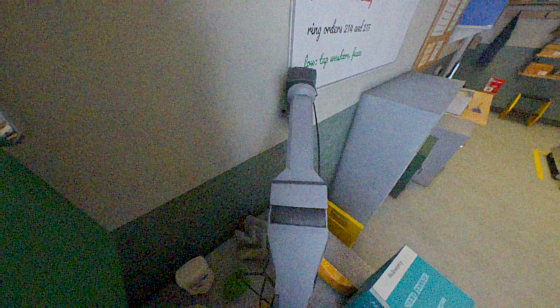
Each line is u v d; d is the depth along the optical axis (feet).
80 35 0.696
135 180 1.107
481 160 8.017
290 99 1.106
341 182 4.167
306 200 0.789
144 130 1.008
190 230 1.677
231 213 2.012
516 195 6.449
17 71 0.639
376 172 3.365
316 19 1.476
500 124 10.866
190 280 1.370
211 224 1.855
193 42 0.967
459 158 8.093
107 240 0.668
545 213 5.870
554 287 4.233
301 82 1.084
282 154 2.157
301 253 0.739
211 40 1.023
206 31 0.984
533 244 5.040
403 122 2.661
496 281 4.301
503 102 11.919
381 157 3.160
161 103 1.002
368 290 1.071
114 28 0.748
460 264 4.581
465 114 6.317
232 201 1.915
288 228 0.751
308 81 1.070
